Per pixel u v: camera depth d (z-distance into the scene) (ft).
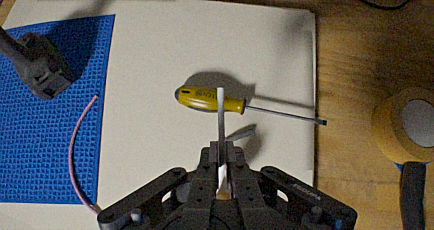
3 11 1.561
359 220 1.083
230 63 1.236
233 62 1.237
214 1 1.356
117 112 1.186
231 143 0.604
